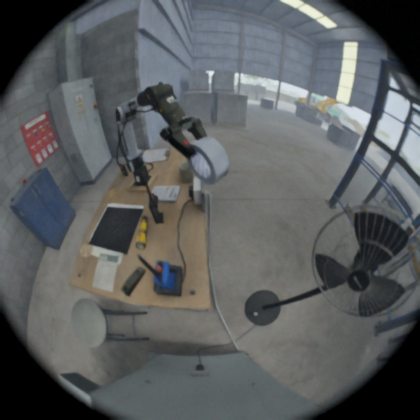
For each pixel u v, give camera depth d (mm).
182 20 2505
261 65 7226
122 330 712
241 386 212
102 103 1749
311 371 393
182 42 3650
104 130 2172
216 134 3513
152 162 917
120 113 403
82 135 1476
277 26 4017
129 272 416
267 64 7005
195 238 534
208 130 3750
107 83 1489
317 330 694
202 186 575
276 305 730
